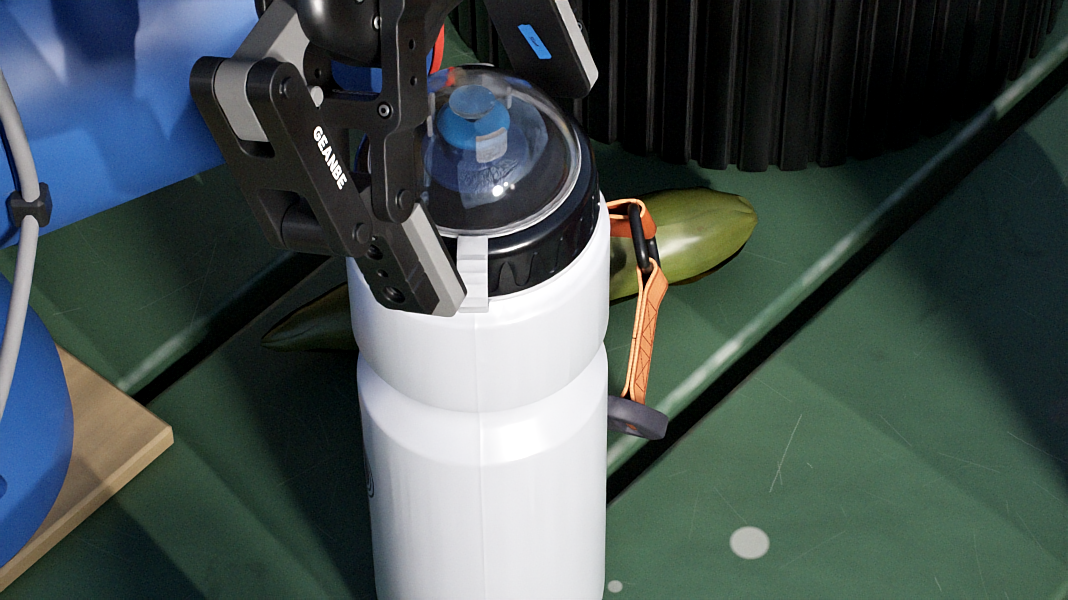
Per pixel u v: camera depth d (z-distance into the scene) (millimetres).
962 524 977
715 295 1042
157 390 1036
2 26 839
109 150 866
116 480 983
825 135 1067
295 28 699
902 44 1047
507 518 856
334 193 706
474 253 768
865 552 970
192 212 1069
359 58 719
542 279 785
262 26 699
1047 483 988
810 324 1034
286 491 988
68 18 846
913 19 1034
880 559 969
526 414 836
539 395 817
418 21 720
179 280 1049
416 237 742
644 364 976
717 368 1026
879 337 1029
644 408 946
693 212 1018
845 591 961
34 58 843
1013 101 1108
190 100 869
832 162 1079
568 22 791
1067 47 1123
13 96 843
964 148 1095
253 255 1056
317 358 1025
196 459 997
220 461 997
